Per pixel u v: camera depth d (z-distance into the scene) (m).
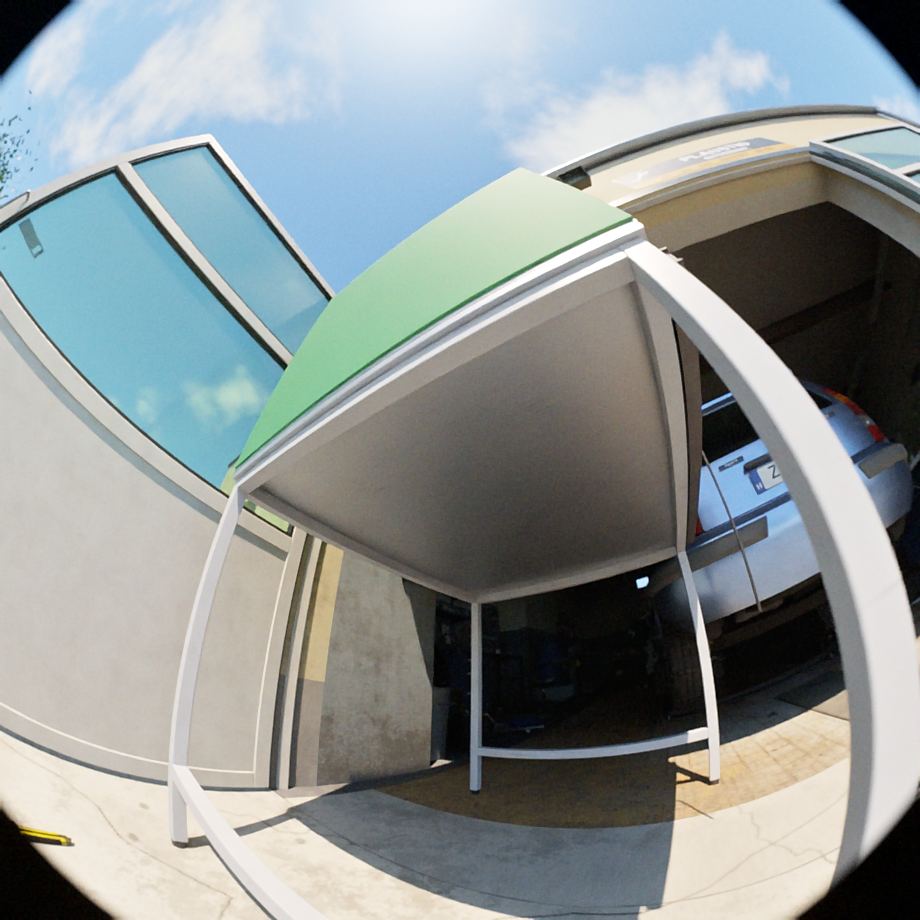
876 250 1.235
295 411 0.590
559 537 0.877
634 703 2.583
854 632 0.053
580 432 0.546
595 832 0.393
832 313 2.048
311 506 0.770
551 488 0.681
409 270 0.698
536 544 0.912
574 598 9.093
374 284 0.854
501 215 0.570
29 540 0.279
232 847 0.117
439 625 3.594
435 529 0.837
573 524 0.816
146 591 0.557
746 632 1.184
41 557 0.300
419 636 1.532
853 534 0.071
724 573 0.935
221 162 1.027
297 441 0.533
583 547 0.942
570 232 0.353
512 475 0.646
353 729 0.967
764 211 1.097
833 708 0.351
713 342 0.179
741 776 0.367
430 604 1.711
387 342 0.479
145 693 0.418
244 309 1.137
